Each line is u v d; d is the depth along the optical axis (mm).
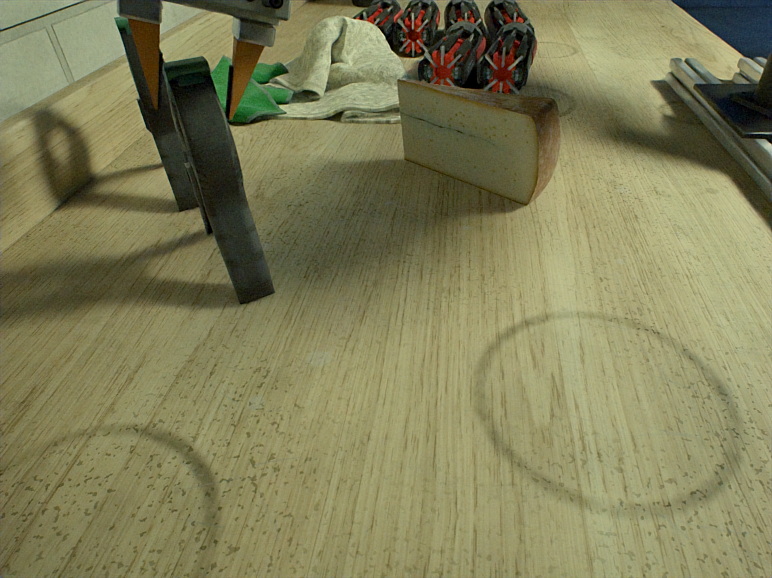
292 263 411
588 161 532
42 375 327
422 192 492
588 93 682
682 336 337
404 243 428
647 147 553
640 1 1095
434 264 405
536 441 280
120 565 236
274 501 258
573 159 536
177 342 346
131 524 251
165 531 248
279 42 921
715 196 472
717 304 360
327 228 448
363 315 362
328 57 670
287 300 377
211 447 283
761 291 369
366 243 429
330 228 448
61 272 411
